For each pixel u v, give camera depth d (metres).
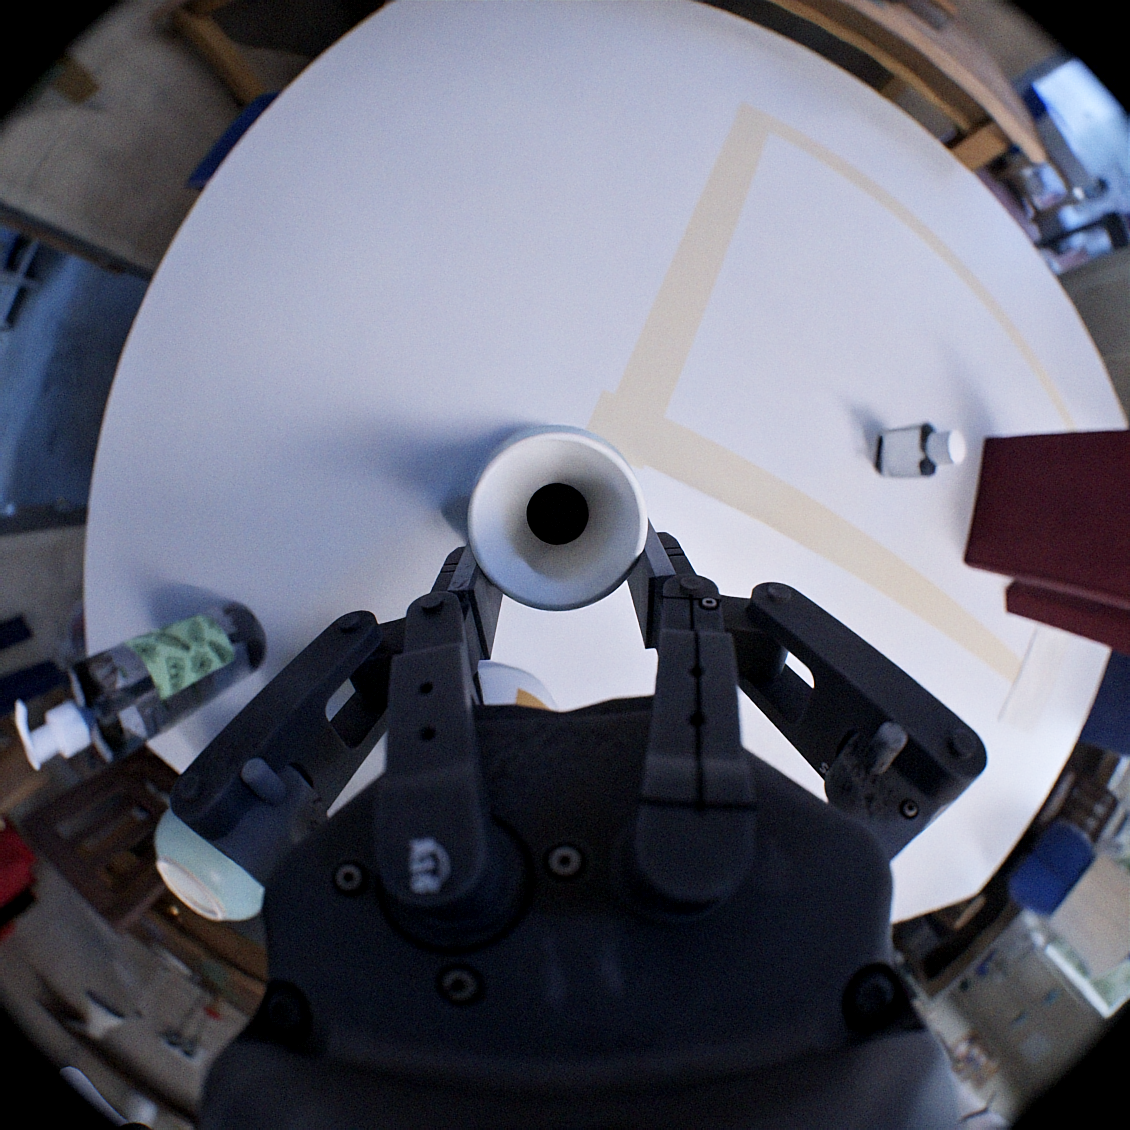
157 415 0.244
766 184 0.232
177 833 0.136
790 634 0.068
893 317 0.253
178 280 0.222
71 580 0.800
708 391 0.263
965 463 0.275
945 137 0.736
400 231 0.234
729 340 0.257
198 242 0.216
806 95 0.202
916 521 0.282
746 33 0.178
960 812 0.358
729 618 0.081
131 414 0.241
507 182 0.230
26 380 0.780
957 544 0.288
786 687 0.080
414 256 0.239
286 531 0.268
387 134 0.212
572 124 0.219
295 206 0.221
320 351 0.248
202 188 0.420
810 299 0.251
